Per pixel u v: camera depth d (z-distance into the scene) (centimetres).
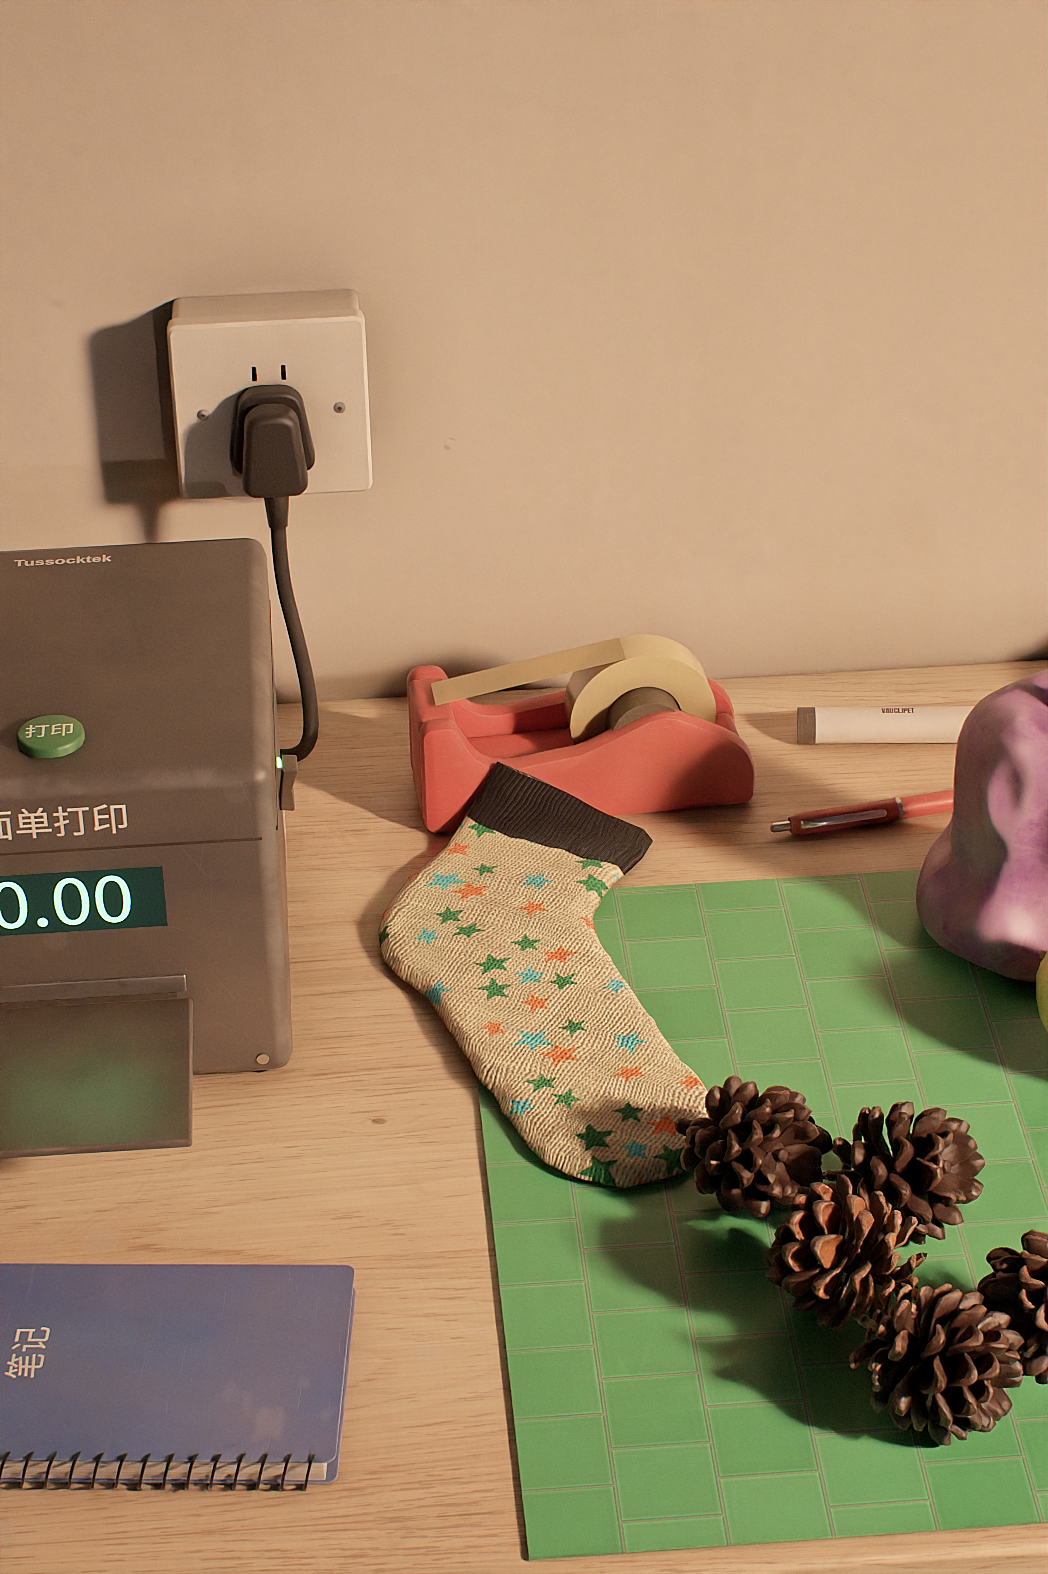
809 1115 130.6
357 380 152.5
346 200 151.8
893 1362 121.7
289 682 164.8
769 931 148.1
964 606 165.4
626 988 143.7
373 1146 136.8
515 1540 118.6
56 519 159.2
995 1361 119.4
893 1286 124.4
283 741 162.1
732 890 150.8
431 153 150.9
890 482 161.5
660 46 149.0
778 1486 120.3
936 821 155.3
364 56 148.3
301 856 154.0
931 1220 129.1
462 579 162.5
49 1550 118.6
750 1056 140.8
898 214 154.1
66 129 149.0
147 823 133.2
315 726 157.5
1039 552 164.1
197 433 153.3
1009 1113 137.4
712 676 166.4
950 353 158.1
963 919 144.5
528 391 157.5
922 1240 130.1
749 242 154.3
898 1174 128.7
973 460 161.2
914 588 164.6
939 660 166.9
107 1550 118.6
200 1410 122.6
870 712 160.0
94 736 134.5
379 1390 125.0
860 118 151.5
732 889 150.8
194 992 137.6
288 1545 118.6
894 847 153.6
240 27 147.1
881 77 150.6
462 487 159.9
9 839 133.1
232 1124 138.1
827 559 163.4
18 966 136.3
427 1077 140.4
